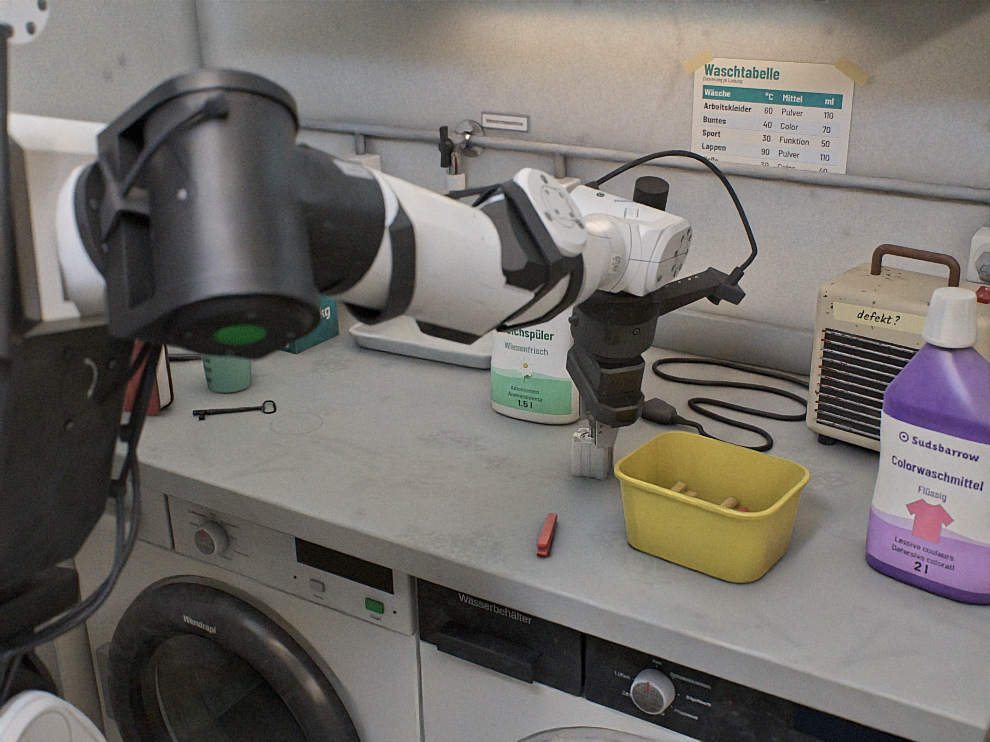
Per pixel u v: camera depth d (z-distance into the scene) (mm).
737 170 1538
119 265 684
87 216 687
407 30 1759
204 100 660
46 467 740
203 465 1366
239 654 1459
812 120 1485
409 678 1375
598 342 1185
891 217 1476
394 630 1363
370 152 1872
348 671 1429
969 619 1057
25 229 667
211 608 1471
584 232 911
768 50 1487
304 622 1442
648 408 1455
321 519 1250
